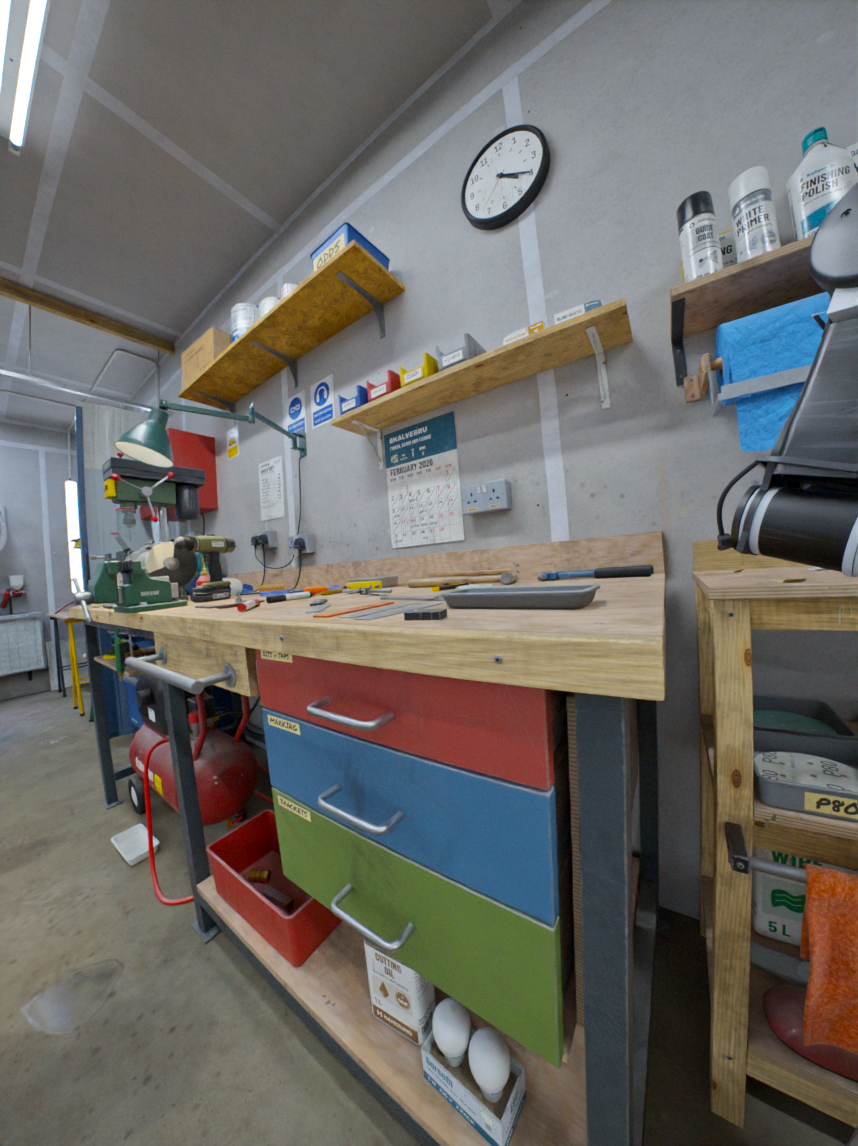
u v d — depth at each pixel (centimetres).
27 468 323.1
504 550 105.9
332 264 109.0
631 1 78.1
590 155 86.7
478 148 104.4
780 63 64.3
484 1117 41.3
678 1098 51.8
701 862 77.6
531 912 31.9
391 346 128.5
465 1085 45.1
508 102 97.9
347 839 46.8
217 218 156.7
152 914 93.1
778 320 56.4
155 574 112.1
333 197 142.9
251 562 190.2
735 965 48.0
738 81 68.5
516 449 104.1
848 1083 41.2
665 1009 64.4
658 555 83.2
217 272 187.5
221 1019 67.9
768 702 71.4
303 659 49.6
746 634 46.8
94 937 85.8
